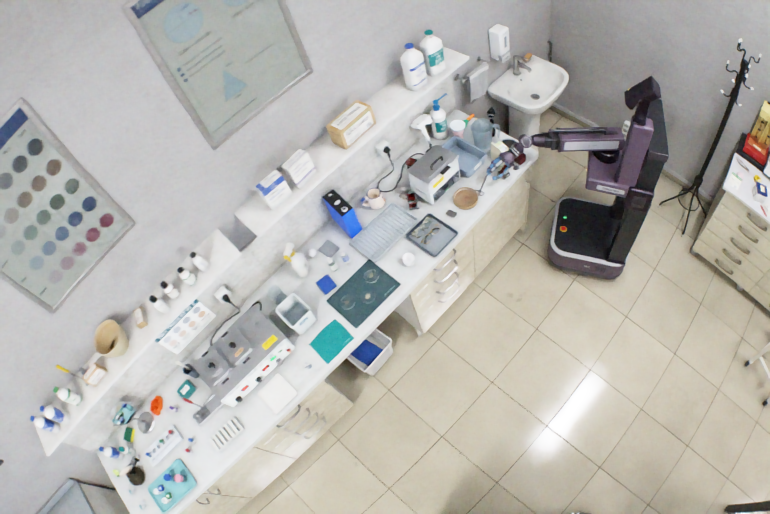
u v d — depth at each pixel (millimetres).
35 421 1465
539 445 2426
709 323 2468
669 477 2065
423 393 2767
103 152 1344
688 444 2129
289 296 2150
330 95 1971
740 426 2040
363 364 2949
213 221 1905
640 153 1823
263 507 2569
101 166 1366
